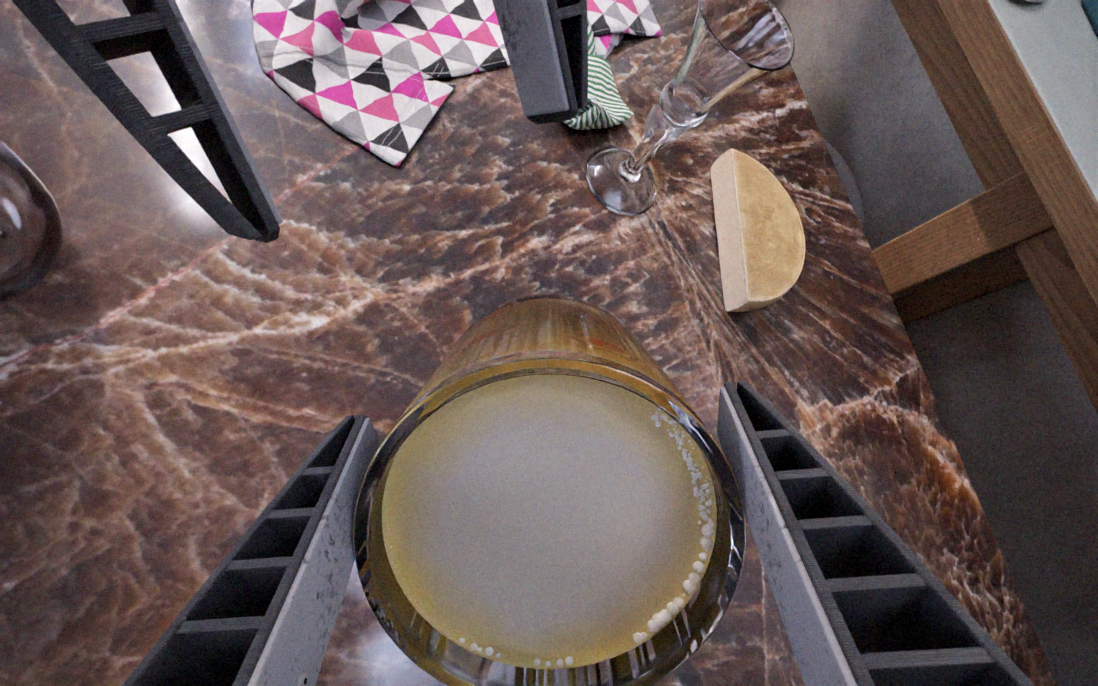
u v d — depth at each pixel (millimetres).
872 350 501
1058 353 986
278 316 339
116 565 279
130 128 81
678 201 476
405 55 410
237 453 311
